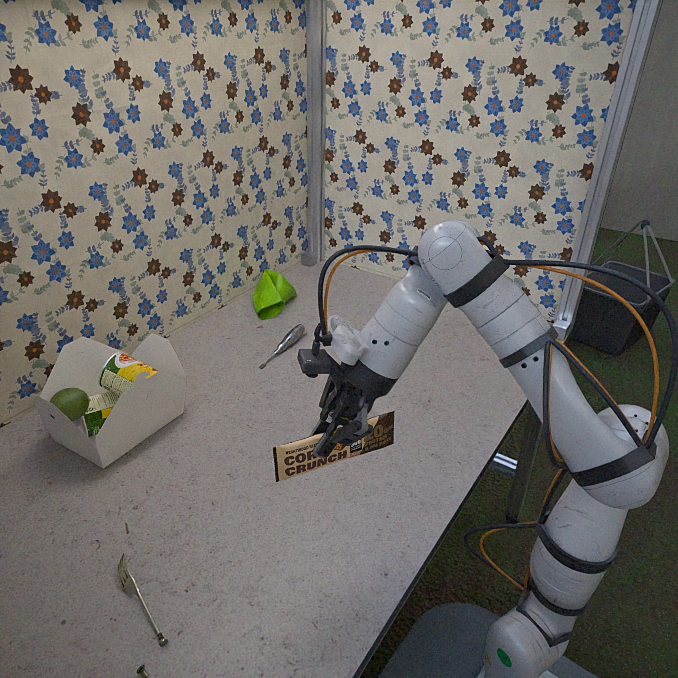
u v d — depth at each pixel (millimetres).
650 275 2966
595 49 1284
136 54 1186
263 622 829
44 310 1180
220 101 1407
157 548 934
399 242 1756
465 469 1101
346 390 781
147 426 1140
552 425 679
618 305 2709
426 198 1647
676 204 4049
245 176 1558
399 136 1614
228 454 1122
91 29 1095
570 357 651
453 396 1298
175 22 1241
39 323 1179
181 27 1256
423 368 1392
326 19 1590
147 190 1303
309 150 1747
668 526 1925
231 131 1467
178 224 1409
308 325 1559
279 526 975
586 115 1345
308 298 1696
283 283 1620
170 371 1207
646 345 2908
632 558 1813
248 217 1616
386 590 877
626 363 2763
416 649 1234
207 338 1490
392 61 1538
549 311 1589
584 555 767
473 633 1268
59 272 1182
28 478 1060
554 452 660
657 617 1647
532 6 1315
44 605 848
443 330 1551
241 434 1173
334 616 839
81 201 1177
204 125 1387
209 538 952
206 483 1056
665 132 3908
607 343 2815
